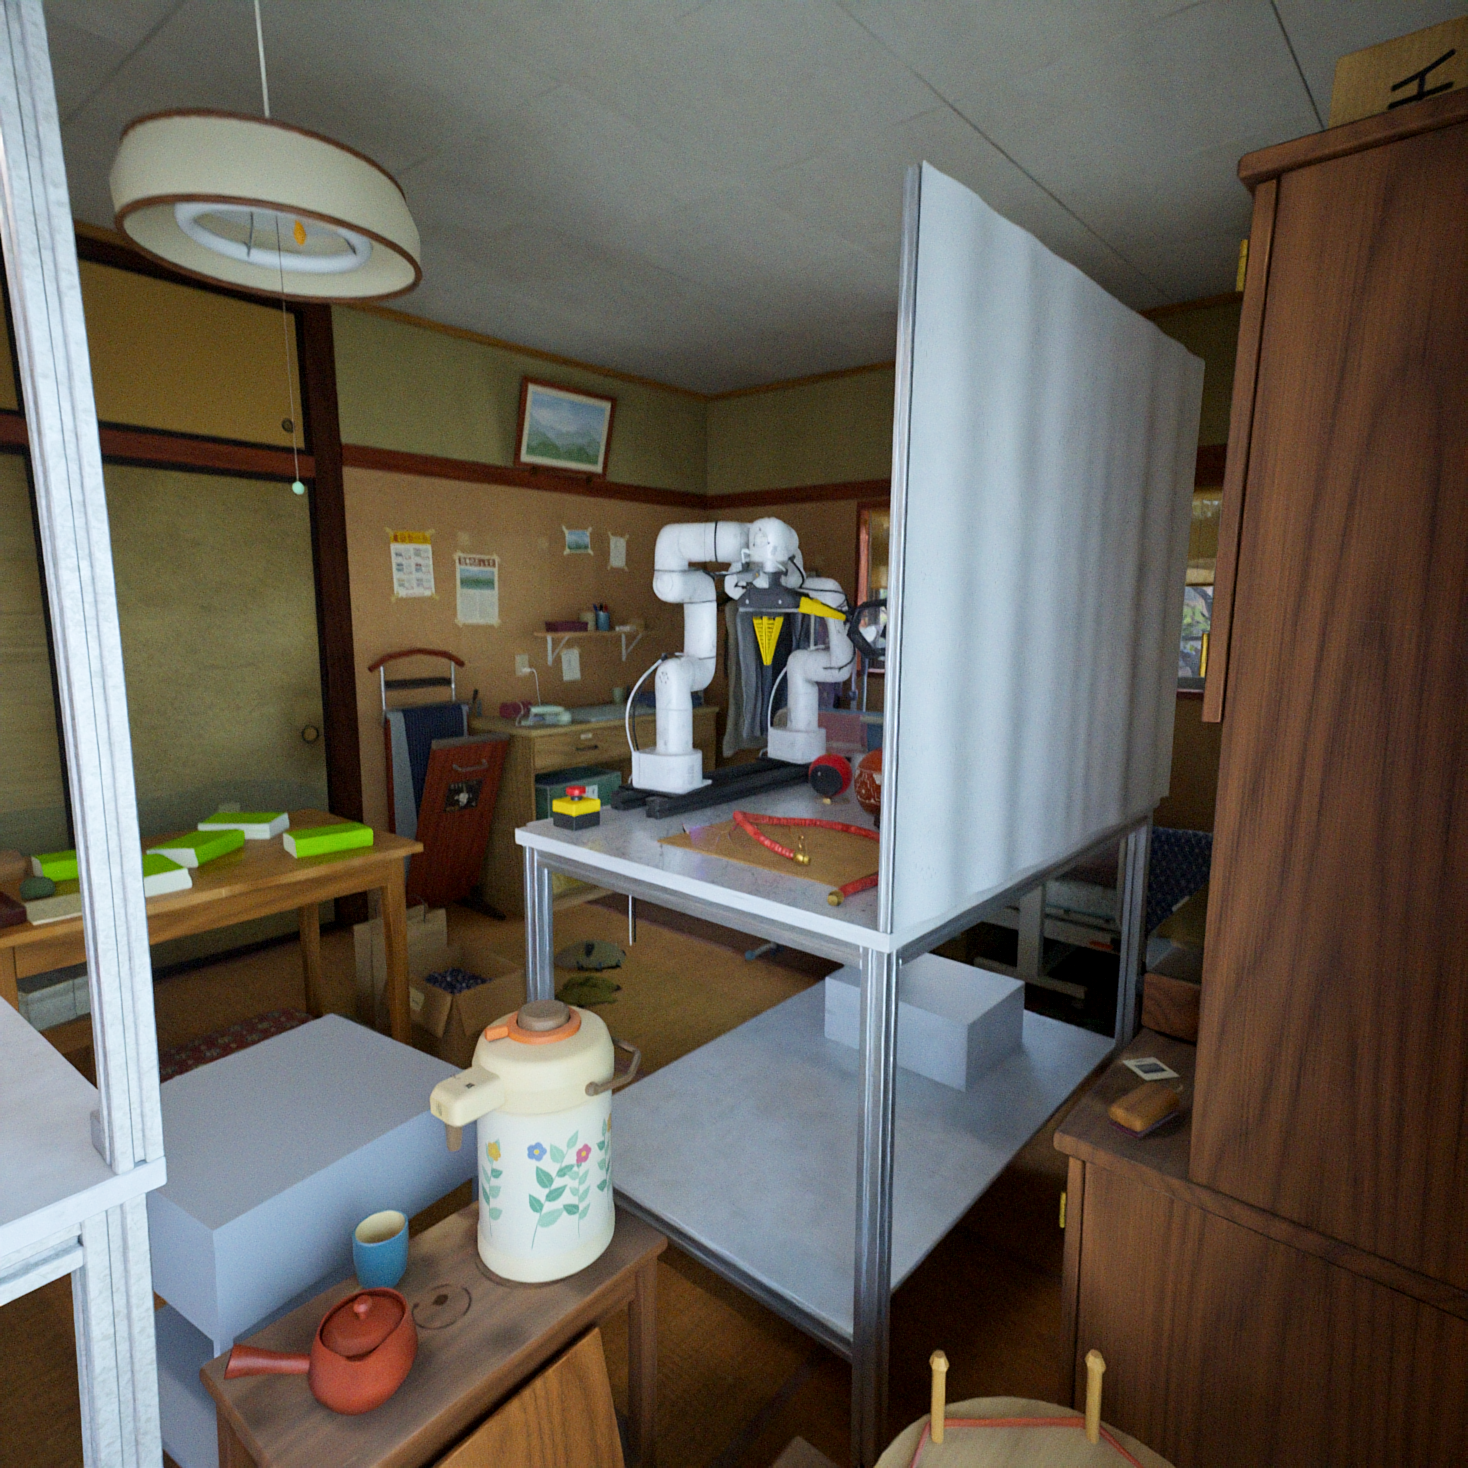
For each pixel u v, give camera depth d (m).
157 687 3.094
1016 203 2.575
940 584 1.238
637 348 4.046
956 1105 1.995
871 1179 1.331
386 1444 0.961
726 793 2.053
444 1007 2.532
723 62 1.917
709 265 3.043
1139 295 3.351
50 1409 1.547
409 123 2.177
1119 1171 1.049
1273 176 0.864
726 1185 1.720
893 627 1.199
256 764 3.360
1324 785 0.883
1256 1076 0.951
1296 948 0.914
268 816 2.441
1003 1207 2.022
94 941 0.641
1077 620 1.623
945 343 1.181
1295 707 0.891
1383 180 0.811
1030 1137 1.886
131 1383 0.704
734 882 1.475
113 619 0.623
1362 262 0.824
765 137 2.215
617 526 4.564
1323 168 0.836
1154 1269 1.043
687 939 3.559
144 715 3.074
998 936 3.531
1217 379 3.394
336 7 1.770
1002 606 1.388
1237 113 2.131
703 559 1.895
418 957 2.800
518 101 2.072
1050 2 1.737
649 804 1.897
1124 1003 2.247
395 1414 0.994
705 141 2.236
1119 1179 1.056
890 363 4.209
